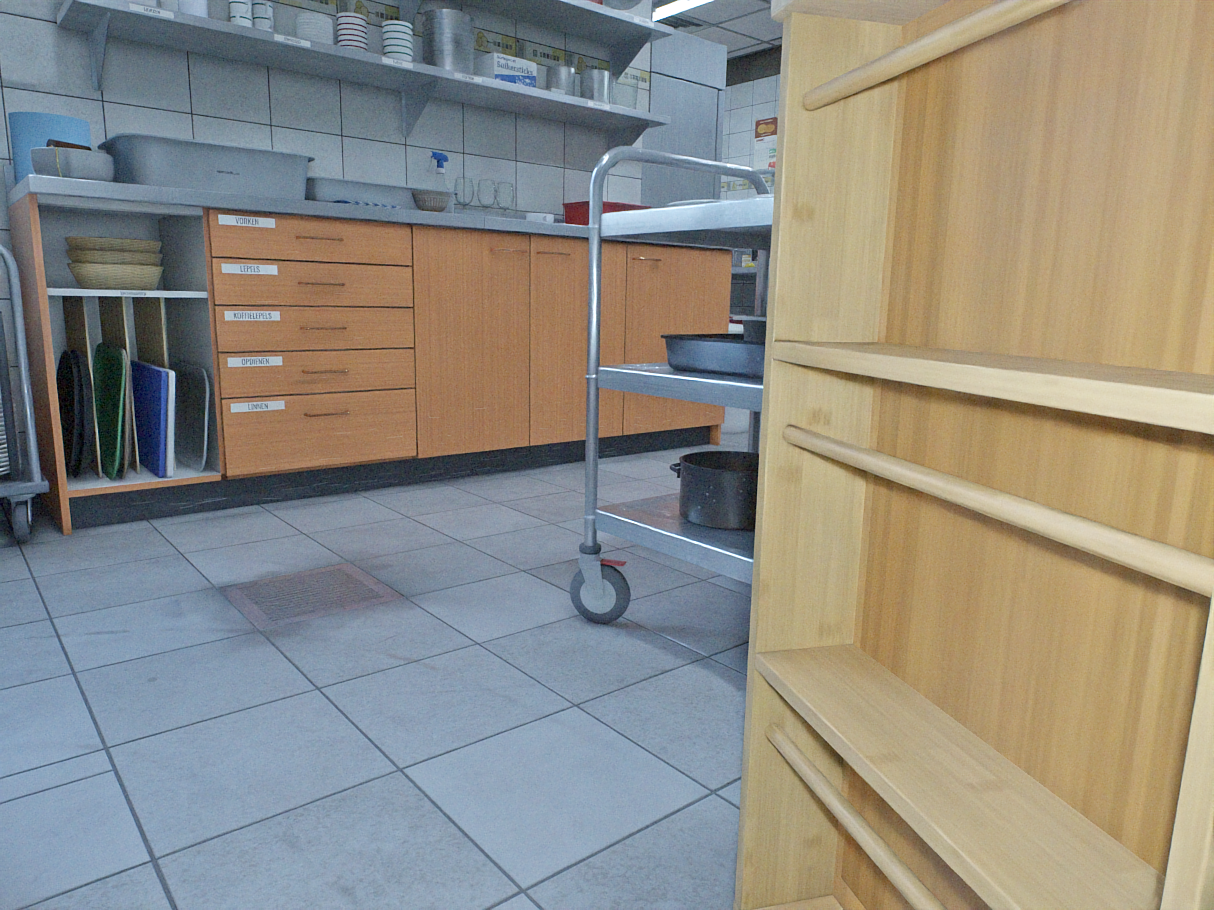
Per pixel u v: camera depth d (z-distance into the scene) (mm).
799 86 637
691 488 1518
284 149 2894
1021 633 544
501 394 2942
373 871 935
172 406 2296
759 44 6747
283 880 918
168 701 1310
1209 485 416
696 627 1654
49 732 1212
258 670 1425
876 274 684
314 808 1047
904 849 678
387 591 1817
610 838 1001
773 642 724
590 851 977
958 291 595
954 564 607
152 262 2338
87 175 2125
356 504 2560
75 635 1551
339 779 1111
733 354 1435
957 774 540
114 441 2357
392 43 2842
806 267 666
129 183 2284
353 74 2900
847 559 728
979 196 571
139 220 2625
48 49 2434
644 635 1609
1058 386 386
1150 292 445
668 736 1239
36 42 2414
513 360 2952
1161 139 436
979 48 567
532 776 1128
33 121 2240
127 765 1132
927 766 549
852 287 680
